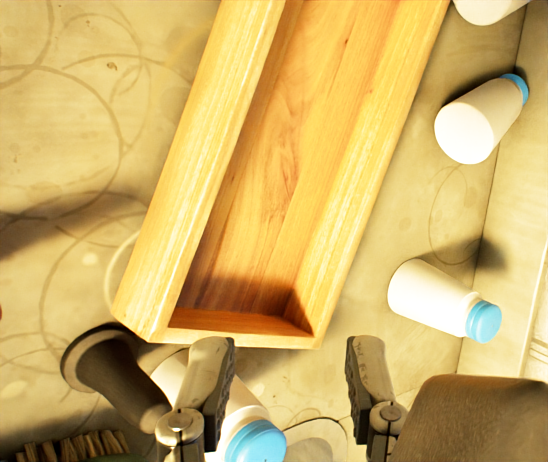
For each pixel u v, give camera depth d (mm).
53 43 330
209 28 387
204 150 356
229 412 389
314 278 478
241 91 348
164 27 367
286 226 461
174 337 365
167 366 428
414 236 598
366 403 173
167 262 356
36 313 364
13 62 321
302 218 472
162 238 364
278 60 410
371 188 461
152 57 367
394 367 639
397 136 466
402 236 584
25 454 380
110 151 366
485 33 585
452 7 541
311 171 464
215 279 426
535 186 629
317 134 457
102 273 384
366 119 477
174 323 372
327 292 467
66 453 389
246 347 484
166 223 364
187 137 369
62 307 373
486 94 546
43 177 345
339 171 483
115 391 355
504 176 655
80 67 342
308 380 548
